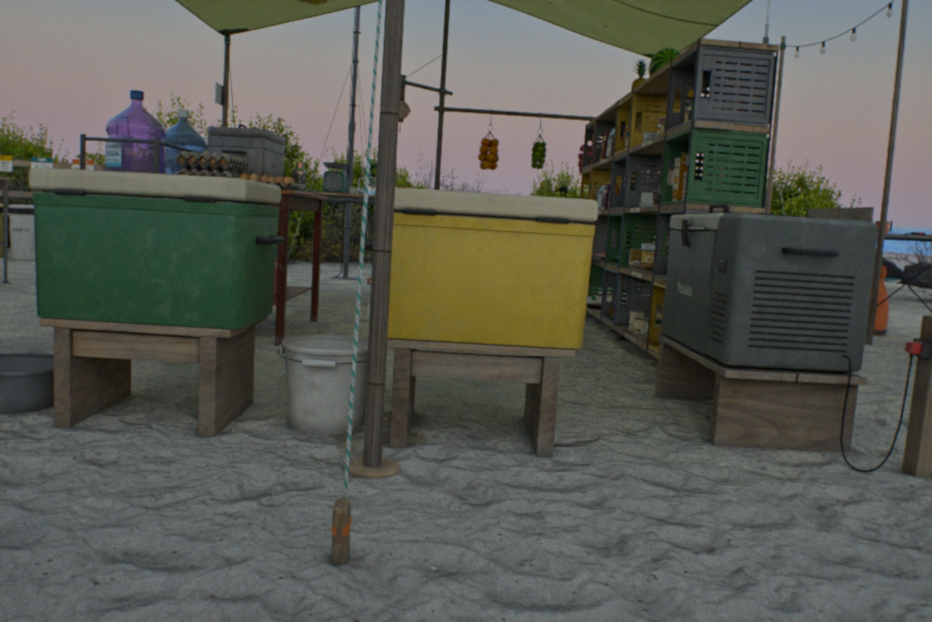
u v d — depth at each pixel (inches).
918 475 77.72
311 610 44.99
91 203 74.59
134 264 75.56
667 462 79.26
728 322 84.54
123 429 78.68
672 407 105.07
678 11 170.00
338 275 289.36
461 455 77.56
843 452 81.72
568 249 75.89
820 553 57.59
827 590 51.33
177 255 75.49
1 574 46.24
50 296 75.89
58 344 76.49
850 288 83.85
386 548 54.37
